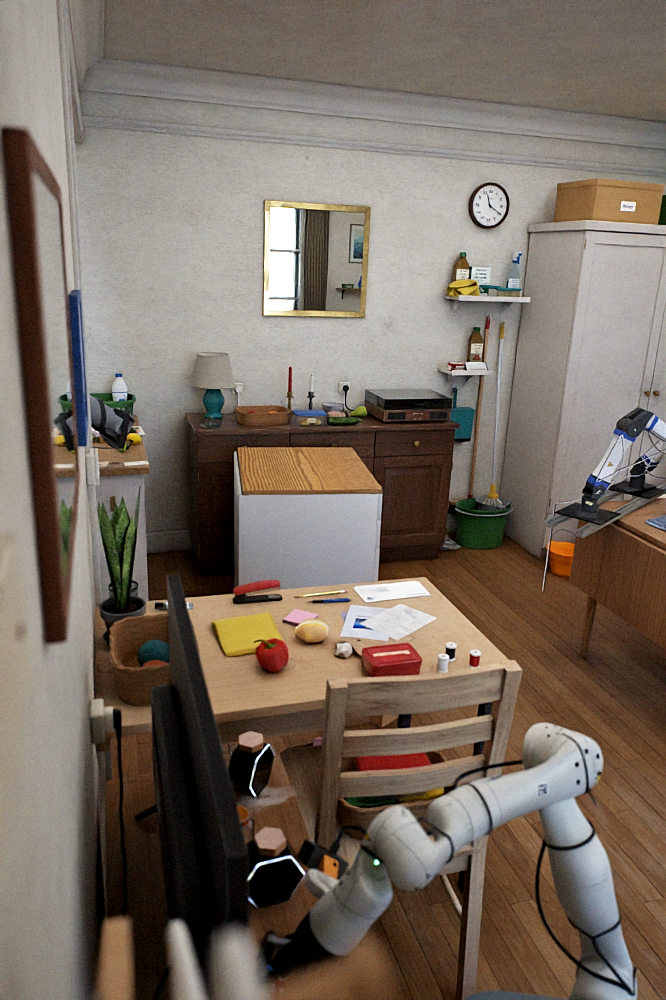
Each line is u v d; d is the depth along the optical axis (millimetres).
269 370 4374
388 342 4533
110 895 1287
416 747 1526
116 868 1344
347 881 1012
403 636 2054
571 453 4460
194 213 3995
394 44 3150
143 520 3286
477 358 4655
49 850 581
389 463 4267
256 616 2082
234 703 1718
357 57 3373
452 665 1922
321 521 3254
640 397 4471
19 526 501
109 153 3792
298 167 4075
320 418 4293
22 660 338
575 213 4238
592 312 4209
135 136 3803
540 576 4390
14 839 407
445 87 3866
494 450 4784
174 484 4420
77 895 851
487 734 1577
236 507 3505
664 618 2827
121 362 4121
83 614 1370
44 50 1083
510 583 4274
